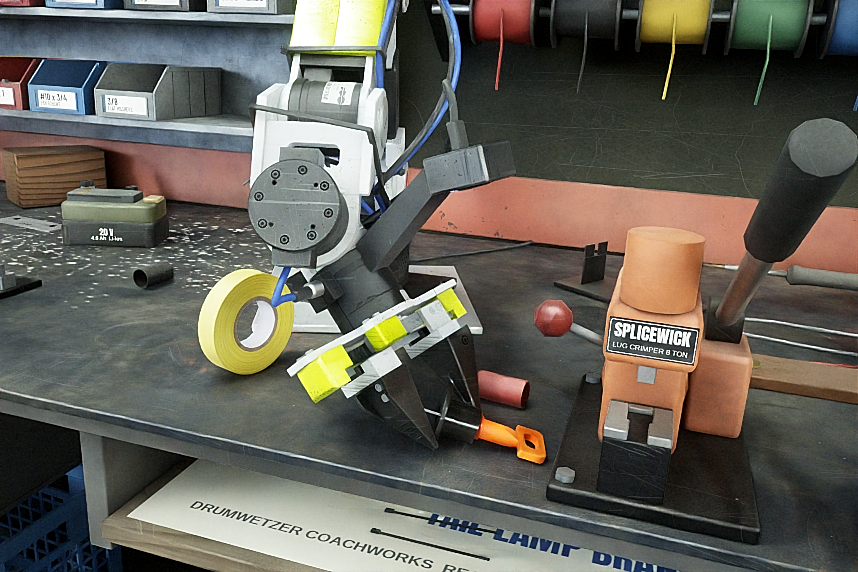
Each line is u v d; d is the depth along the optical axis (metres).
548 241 1.114
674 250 0.396
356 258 0.510
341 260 0.508
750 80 0.983
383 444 0.527
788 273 0.852
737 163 1.015
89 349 0.666
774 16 0.813
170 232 1.101
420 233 1.169
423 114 1.136
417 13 1.099
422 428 0.491
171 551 0.611
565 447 0.510
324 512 0.657
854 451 0.548
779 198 0.308
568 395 0.619
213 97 1.191
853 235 0.982
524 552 0.616
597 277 0.927
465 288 0.897
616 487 0.453
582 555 0.615
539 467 0.506
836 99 0.958
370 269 0.511
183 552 0.607
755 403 0.620
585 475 0.476
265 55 1.189
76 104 1.100
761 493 0.487
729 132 1.008
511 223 1.125
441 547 0.616
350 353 0.513
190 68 1.123
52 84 1.163
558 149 1.086
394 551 0.609
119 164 1.325
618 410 0.473
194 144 1.274
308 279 0.525
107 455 0.633
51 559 1.189
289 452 0.510
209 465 0.722
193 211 1.250
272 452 0.513
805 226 0.325
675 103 1.020
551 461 0.515
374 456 0.510
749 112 0.994
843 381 0.643
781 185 0.299
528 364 0.679
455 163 0.447
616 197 1.066
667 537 0.437
